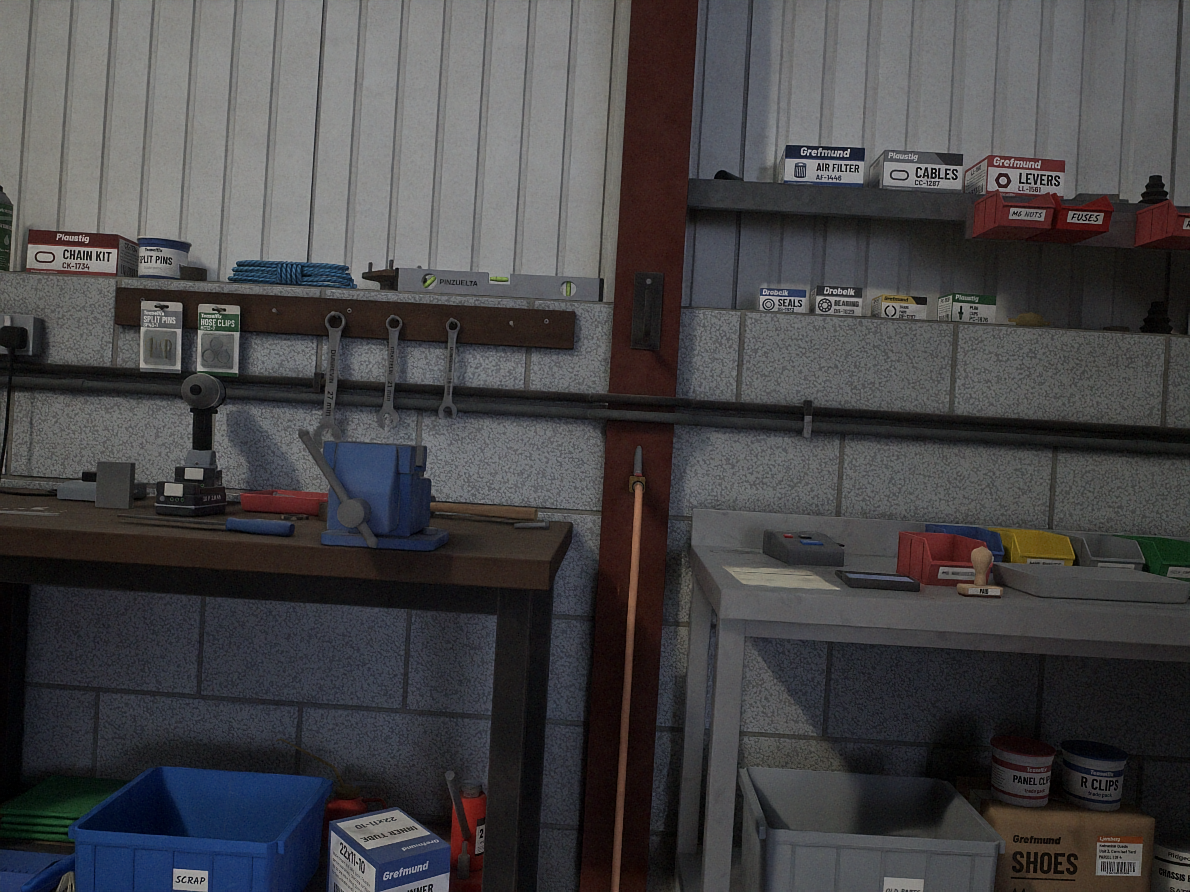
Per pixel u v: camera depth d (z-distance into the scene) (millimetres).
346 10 2255
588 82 2241
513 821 1446
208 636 2070
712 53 2233
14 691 2013
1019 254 2216
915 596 1447
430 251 2256
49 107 2275
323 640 2064
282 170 2261
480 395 2038
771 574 1599
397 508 1348
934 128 2220
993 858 1528
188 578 1463
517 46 2245
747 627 1451
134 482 1944
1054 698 2023
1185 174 2205
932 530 1909
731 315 2038
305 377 2052
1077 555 1835
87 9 2271
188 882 1503
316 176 2265
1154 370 2015
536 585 1394
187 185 2272
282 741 2067
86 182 2273
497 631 1446
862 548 1989
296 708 2066
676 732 2046
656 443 1997
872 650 2033
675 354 1996
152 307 2037
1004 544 1865
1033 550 1947
